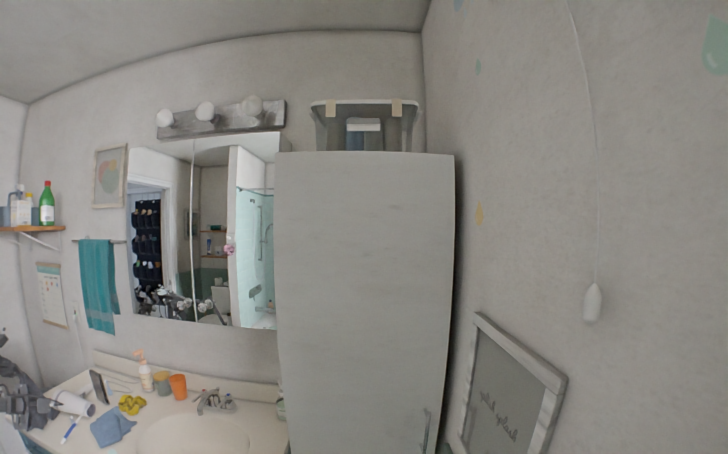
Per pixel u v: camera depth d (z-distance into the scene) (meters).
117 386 0.829
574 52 0.209
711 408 0.078
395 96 0.923
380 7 0.775
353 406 0.591
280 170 0.558
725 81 0.072
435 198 0.571
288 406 0.587
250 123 0.885
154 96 0.890
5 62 0.481
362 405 0.592
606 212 0.199
